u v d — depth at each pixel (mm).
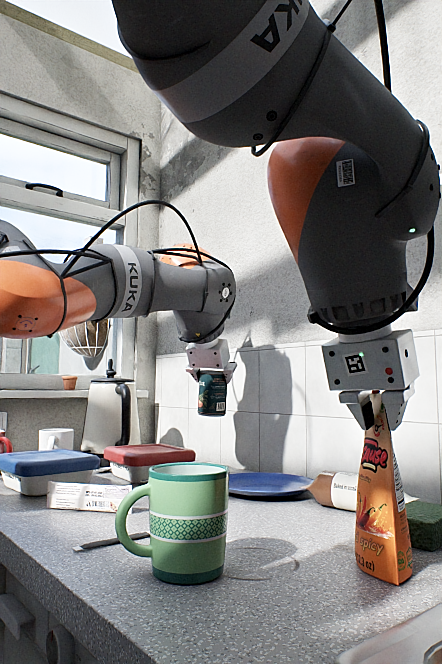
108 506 794
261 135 393
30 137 1475
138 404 1558
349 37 1076
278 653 378
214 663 364
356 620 433
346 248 472
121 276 858
